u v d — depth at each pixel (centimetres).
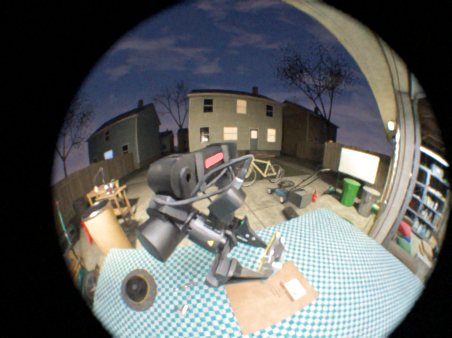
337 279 29.6
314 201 272.1
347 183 231.7
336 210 232.6
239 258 45.4
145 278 25.1
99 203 61.5
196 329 14.8
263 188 354.0
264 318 21.1
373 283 18.8
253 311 23.7
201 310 22.1
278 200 284.1
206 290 29.9
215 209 14.3
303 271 37.4
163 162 13.2
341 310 16.5
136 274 24.2
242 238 23.7
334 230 57.9
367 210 183.8
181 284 29.7
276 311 23.2
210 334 14.3
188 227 15.9
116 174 461.2
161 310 16.6
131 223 159.5
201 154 18.4
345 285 25.6
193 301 24.6
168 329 10.8
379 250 32.9
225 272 11.7
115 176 445.6
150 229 10.3
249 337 14.8
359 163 229.4
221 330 16.5
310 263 40.5
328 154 516.9
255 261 44.1
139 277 23.6
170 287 27.0
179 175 13.8
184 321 16.3
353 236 49.8
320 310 20.0
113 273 17.1
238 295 29.4
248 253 48.2
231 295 29.2
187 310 19.8
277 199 288.9
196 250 47.2
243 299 28.0
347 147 402.8
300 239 55.0
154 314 13.6
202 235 16.0
